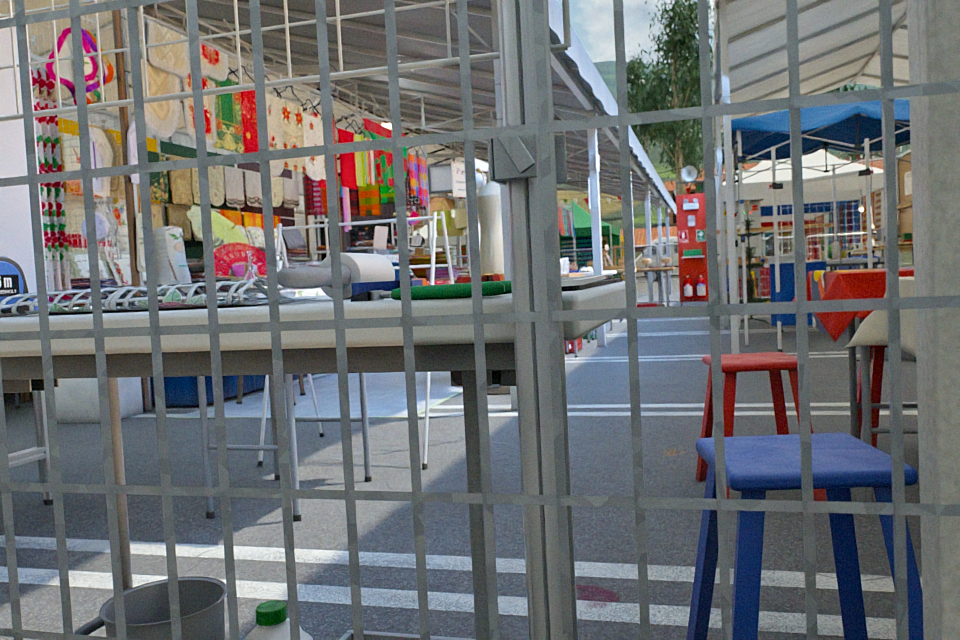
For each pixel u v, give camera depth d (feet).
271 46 31.817
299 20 24.524
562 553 1.729
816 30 26.660
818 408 13.615
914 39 1.688
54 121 17.306
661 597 6.175
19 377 2.871
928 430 1.696
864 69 35.820
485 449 1.764
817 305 1.565
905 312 5.014
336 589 6.669
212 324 1.925
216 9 25.828
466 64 1.725
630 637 5.533
